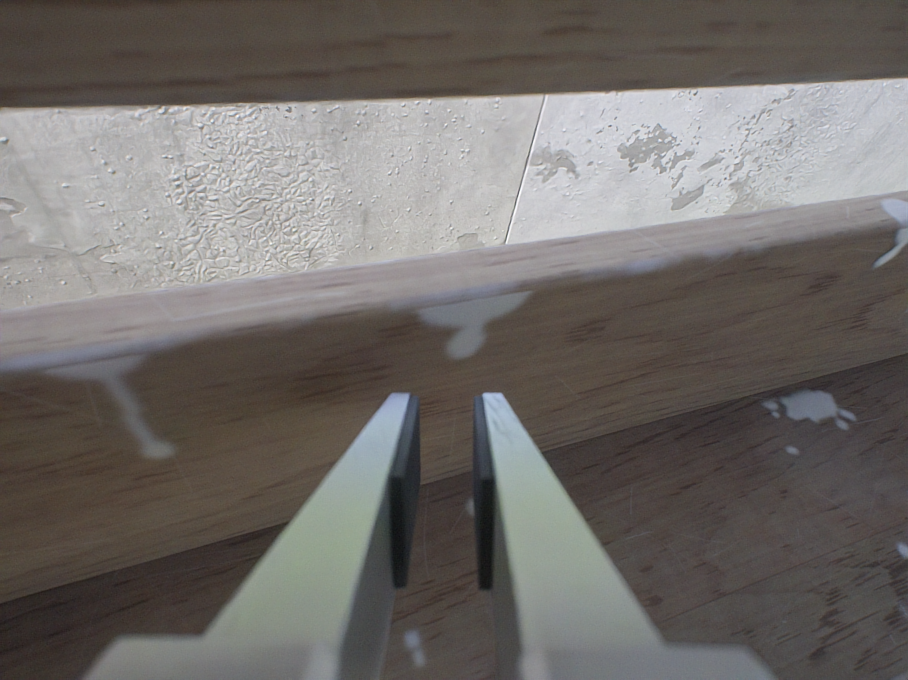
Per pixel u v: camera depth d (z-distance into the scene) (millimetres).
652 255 120
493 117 912
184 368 92
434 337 111
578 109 959
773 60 82
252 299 95
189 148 781
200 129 764
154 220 853
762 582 174
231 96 60
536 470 68
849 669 160
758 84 86
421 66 64
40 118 689
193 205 855
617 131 1032
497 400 96
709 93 1035
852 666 161
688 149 1140
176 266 937
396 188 961
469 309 107
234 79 58
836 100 1177
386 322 101
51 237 820
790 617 168
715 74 80
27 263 841
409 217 1026
